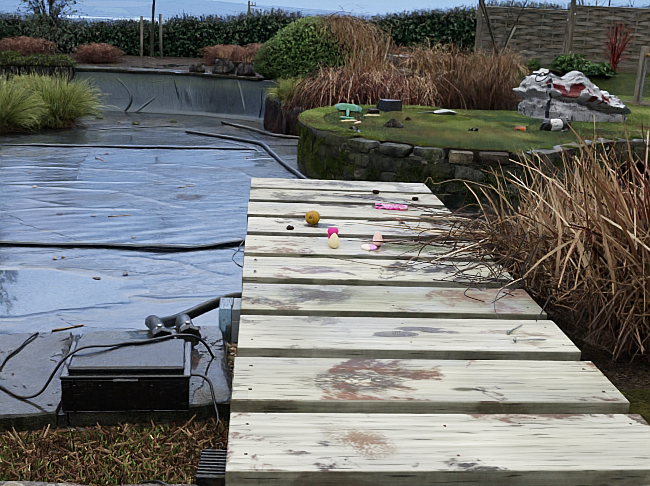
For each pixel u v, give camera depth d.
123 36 16.892
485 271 2.675
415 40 17.703
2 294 3.810
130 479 1.594
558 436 1.604
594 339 2.420
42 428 1.778
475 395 1.766
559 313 2.497
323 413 1.651
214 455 1.625
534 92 8.566
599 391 1.816
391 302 2.334
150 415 1.829
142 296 3.868
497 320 2.231
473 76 10.185
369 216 3.354
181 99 12.345
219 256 4.584
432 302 2.352
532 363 1.952
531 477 1.480
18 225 5.003
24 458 1.629
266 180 3.981
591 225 2.426
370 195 3.757
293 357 1.980
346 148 6.540
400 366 1.897
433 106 9.752
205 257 4.550
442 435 1.586
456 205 6.180
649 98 12.715
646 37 14.758
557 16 15.117
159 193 6.088
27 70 11.924
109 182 6.382
